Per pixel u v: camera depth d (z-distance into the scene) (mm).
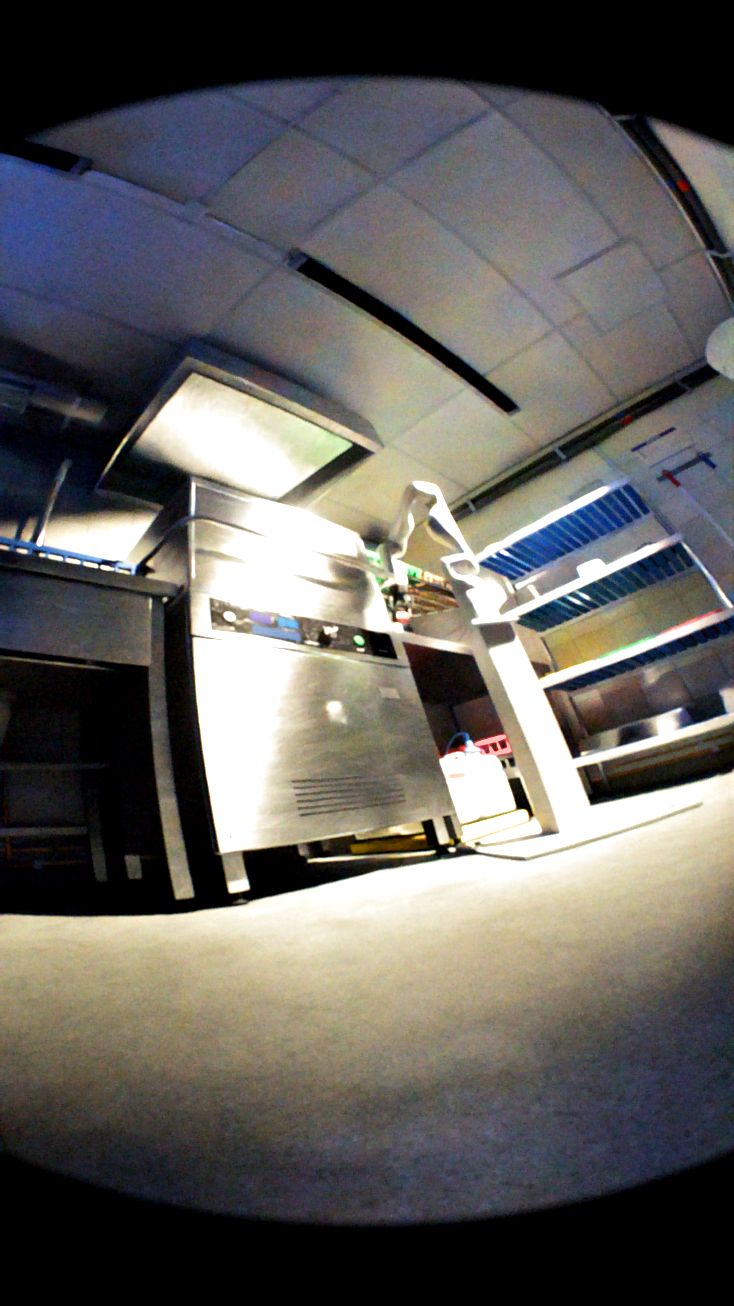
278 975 329
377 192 964
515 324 1687
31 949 411
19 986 271
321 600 1362
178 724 937
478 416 2304
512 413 2216
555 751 1078
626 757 1996
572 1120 82
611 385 2109
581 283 1427
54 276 1064
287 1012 241
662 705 1931
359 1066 155
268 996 276
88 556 1013
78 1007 238
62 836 1141
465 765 1616
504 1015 194
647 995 173
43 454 1816
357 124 634
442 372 1968
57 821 1158
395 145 741
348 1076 145
